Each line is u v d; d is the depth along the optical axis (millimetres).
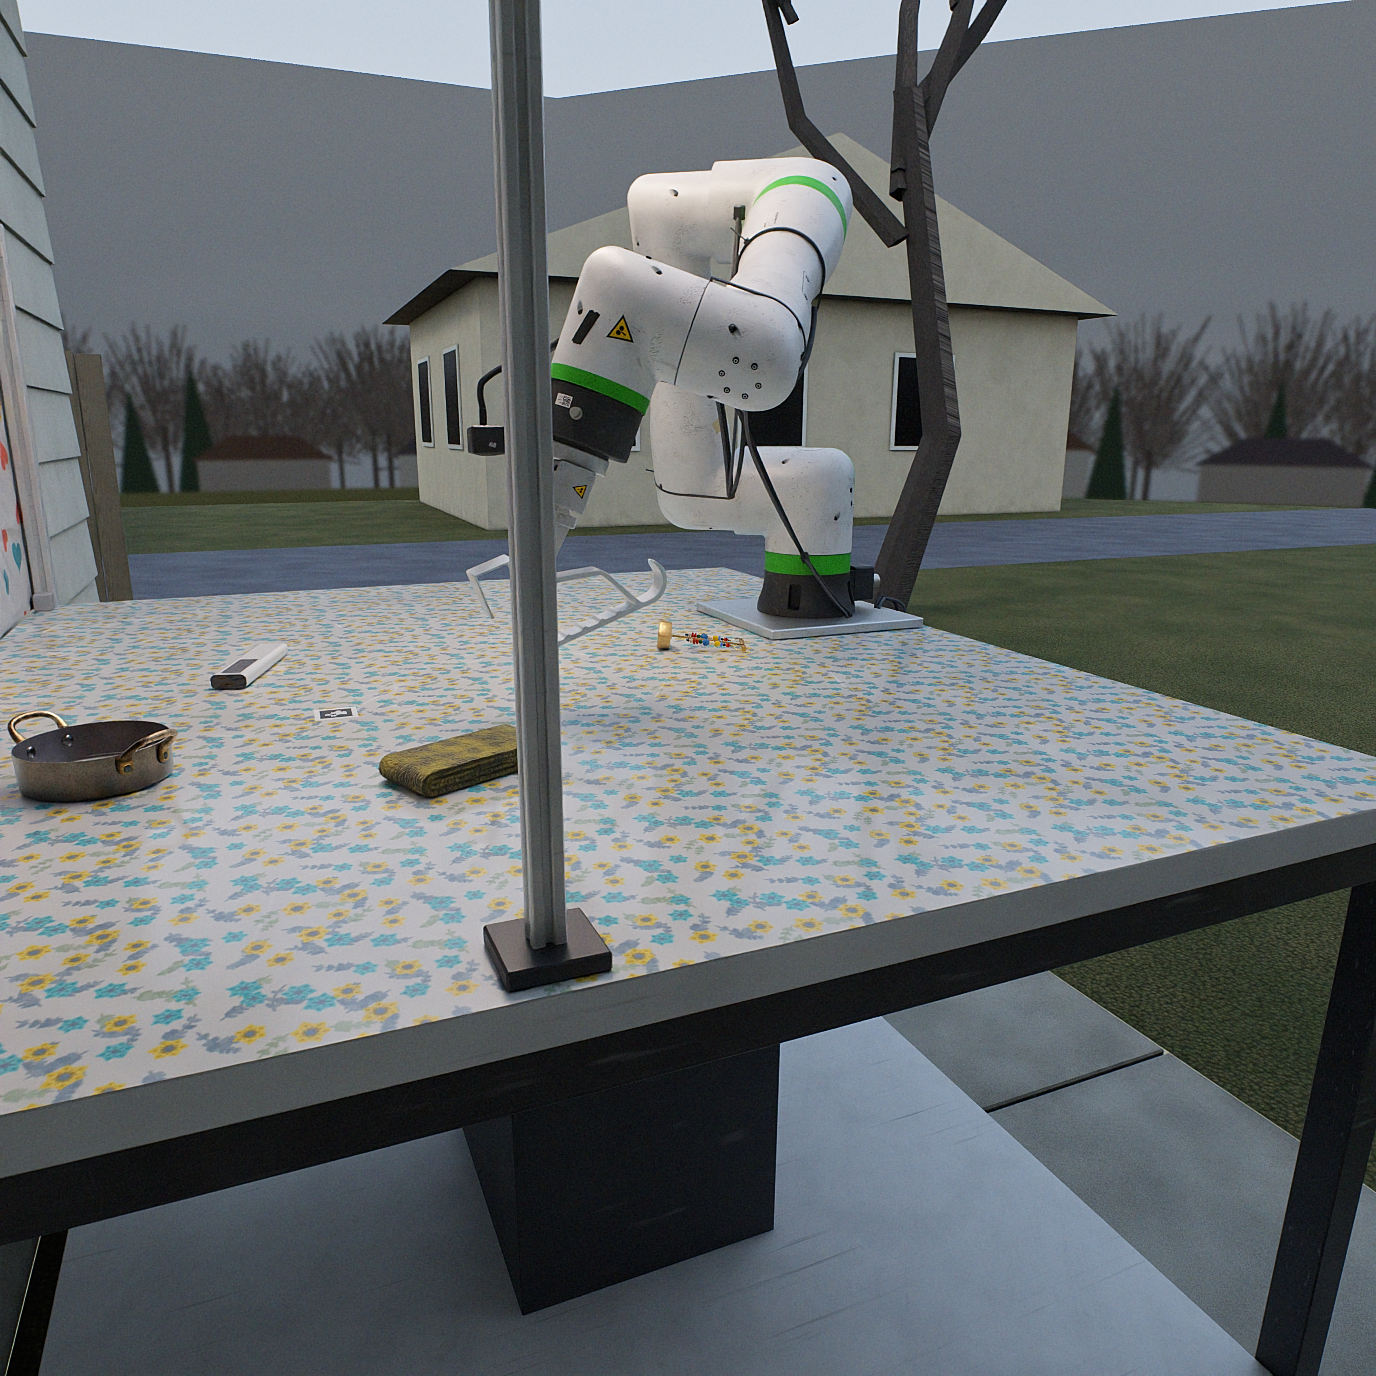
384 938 583
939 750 934
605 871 674
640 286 922
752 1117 1153
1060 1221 1224
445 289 12303
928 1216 1232
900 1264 1160
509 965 532
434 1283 1130
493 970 549
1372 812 792
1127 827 752
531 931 548
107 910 614
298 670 1231
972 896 640
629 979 544
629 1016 549
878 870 677
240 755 909
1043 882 660
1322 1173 949
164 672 1218
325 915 610
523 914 613
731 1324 1080
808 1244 1189
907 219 5920
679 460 1481
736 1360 1038
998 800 807
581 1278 1108
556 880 544
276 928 594
